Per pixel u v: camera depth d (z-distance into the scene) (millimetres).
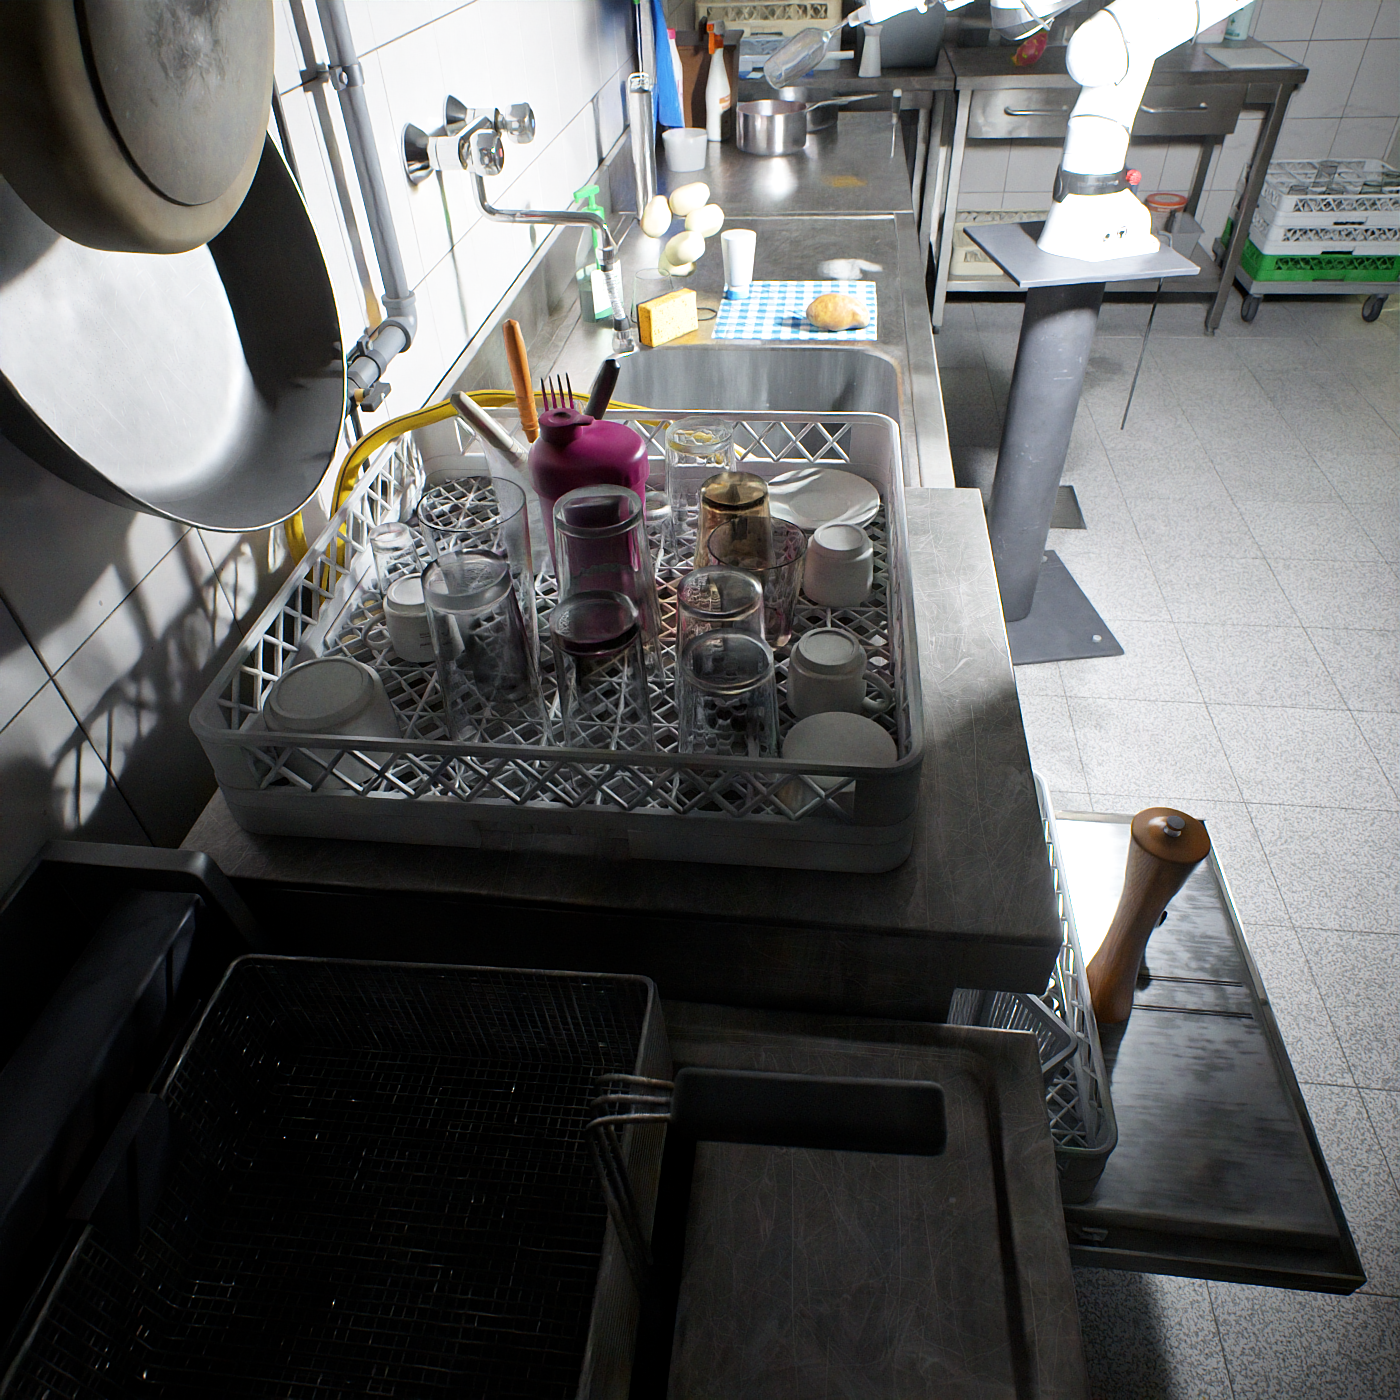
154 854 664
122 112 517
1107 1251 941
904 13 3289
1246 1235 950
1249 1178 970
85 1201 527
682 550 952
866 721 697
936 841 695
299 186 946
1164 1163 985
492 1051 714
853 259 1964
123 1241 545
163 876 660
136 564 771
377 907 700
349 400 1009
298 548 942
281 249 802
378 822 699
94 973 606
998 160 4027
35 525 670
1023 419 2122
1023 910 649
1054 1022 935
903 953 661
